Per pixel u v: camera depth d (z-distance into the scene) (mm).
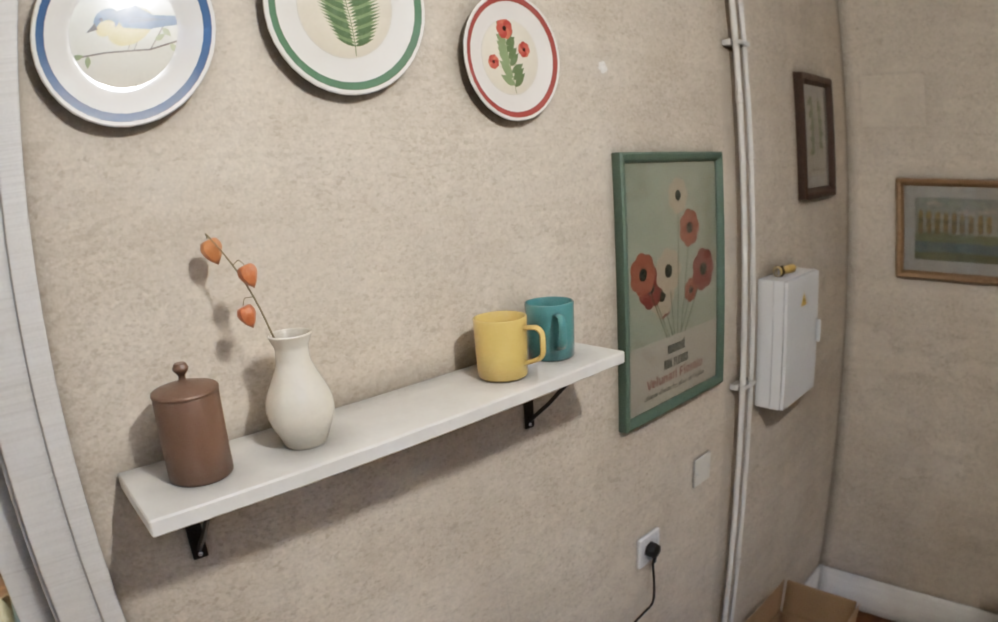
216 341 804
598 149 1268
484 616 1191
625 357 1362
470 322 1093
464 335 1087
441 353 1058
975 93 1865
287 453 779
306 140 860
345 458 768
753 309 1712
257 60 796
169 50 705
